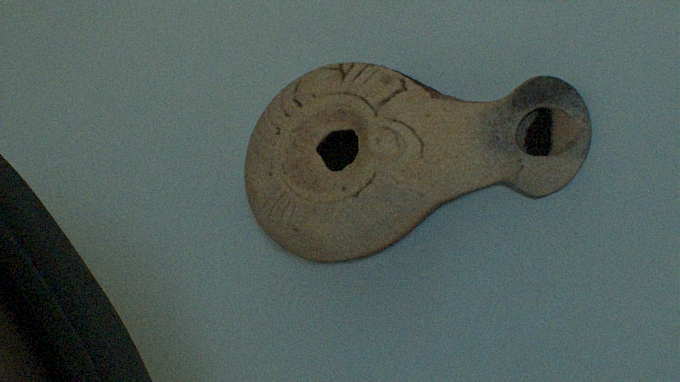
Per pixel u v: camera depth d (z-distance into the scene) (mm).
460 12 450
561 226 412
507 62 435
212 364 484
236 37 508
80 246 536
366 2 475
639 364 389
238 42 507
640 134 403
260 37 501
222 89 507
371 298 449
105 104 544
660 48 404
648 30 408
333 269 460
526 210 421
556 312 408
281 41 494
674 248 389
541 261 414
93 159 542
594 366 397
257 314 476
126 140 532
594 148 411
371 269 451
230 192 495
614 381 392
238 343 478
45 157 559
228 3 514
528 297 414
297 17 492
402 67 460
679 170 393
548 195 417
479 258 427
